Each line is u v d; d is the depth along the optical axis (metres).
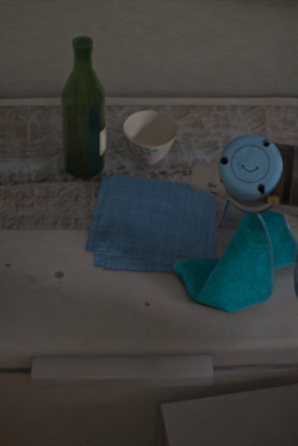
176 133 1.492
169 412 1.241
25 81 1.750
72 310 1.334
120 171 1.521
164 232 1.432
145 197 1.477
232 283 1.316
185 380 1.295
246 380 1.369
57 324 1.317
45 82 1.754
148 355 1.307
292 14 1.665
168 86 1.773
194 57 1.727
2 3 1.625
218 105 1.638
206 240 1.424
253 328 1.322
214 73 1.755
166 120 1.526
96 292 1.357
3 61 1.715
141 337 1.306
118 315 1.331
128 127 1.519
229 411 1.245
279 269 1.396
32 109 1.616
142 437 1.472
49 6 1.635
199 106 1.634
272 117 1.622
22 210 1.457
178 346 1.303
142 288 1.365
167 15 1.659
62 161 1.532
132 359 1.304
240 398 1.259
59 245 1.415
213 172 1.134
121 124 1.597
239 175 0.955
